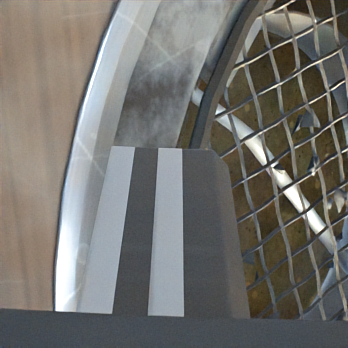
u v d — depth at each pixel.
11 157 0.244
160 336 0.053
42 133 0.250
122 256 0.086
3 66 0.239
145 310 0.076
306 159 0.505
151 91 0.271
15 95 0.243
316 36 0.326
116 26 0.262
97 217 0.094
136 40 0.266
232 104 0.460
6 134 0.242
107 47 0.260
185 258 0.086
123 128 0.266
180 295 0.079
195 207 0.098
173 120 0.279
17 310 0.055
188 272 0.083
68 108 0.255
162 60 0.274
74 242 0.260
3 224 0.245
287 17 0.315
